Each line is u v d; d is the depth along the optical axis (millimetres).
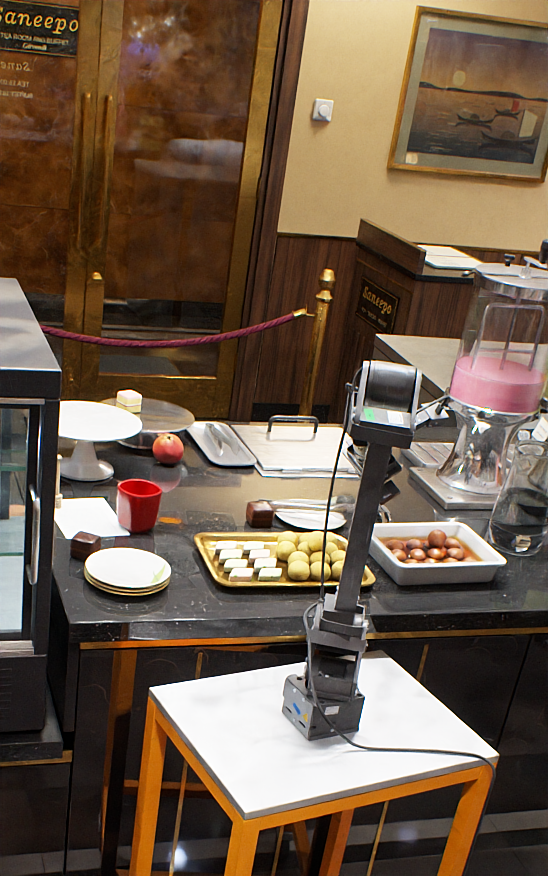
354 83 4876
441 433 2912
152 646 1923
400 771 1714
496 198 5318
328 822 2263
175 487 2382
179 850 2196
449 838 1888
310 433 2744
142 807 1939
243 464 2513
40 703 1915
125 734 2010
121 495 2121
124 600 1918
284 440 2677
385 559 2124
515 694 2209
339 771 1695
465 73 4963
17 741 1934
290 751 1725
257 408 5556
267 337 5375
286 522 2260
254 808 1593
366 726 1811
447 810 2335
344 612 1714
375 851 2342
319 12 4690
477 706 2199
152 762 1887
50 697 2064
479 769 1784
